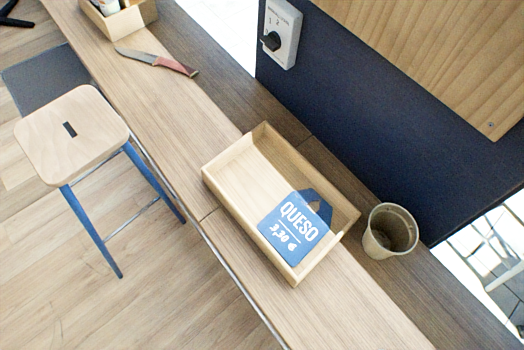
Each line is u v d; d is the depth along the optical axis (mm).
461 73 412
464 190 519
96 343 1426
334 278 598
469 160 485
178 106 776
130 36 889
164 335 1459
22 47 2307
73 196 1089
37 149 1034
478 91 406
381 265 615
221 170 687
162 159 702
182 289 1562
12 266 1564
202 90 806
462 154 489
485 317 578
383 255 580
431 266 619
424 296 591
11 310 1468
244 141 692
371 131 622
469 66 399
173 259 1631
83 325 1458
